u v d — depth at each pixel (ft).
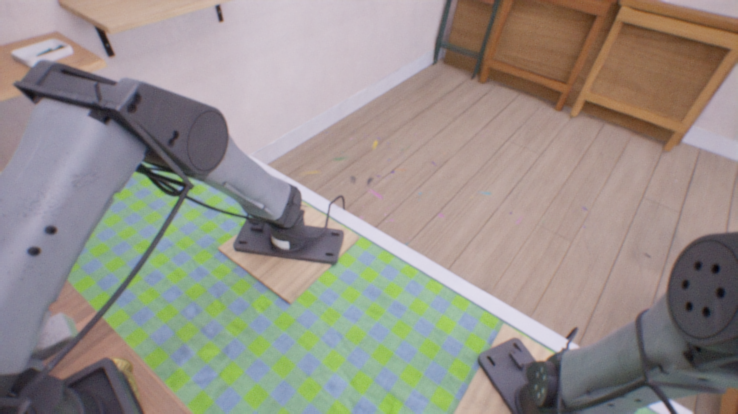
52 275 0.832
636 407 1.116
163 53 4.932
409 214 6.575
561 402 1.273
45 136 0.834
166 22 4.787
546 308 5.407
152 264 2.179
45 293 0.828
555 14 8.571
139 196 2.550
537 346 1.903
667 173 7.670
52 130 0.835
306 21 6.535
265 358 1.834
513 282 5.690
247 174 1.483
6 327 0.763
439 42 10.215
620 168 7.719
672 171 7.722
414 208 6.681
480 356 1.821
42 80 0.883
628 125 8.719
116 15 3.646
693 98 7.801
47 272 0.819
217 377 1.763
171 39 4.929
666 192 7.263
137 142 0.943
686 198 7.167
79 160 0.830
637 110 8.133
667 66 7.814
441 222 6.476
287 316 1.991
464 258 5.964
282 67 6.591
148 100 0.890
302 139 7.818
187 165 1.071
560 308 5.416
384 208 6.651
